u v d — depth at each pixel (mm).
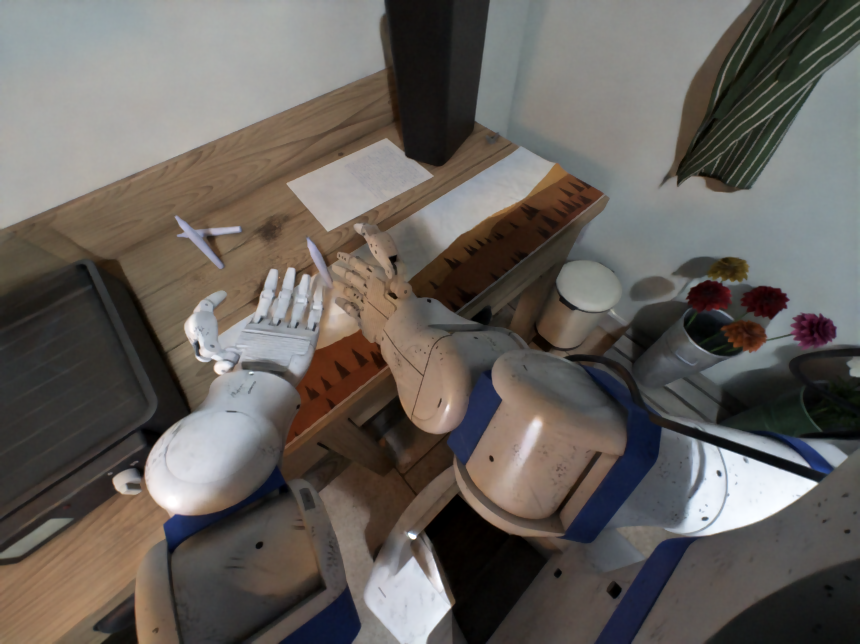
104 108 551
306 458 595
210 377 546
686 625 87
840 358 932
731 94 708
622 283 1348
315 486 1038
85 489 406
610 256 1314
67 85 509
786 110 696
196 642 164
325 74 745
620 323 1466
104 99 544
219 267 657
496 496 199
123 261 677
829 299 873
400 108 732
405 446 1321
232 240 701
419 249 677
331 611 188
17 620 394
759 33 641
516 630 213
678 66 826
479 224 710
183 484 196
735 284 1026
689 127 881
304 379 538
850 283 823
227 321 600
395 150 849
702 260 1058
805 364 1010
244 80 653
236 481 205
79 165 575
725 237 970
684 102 858
